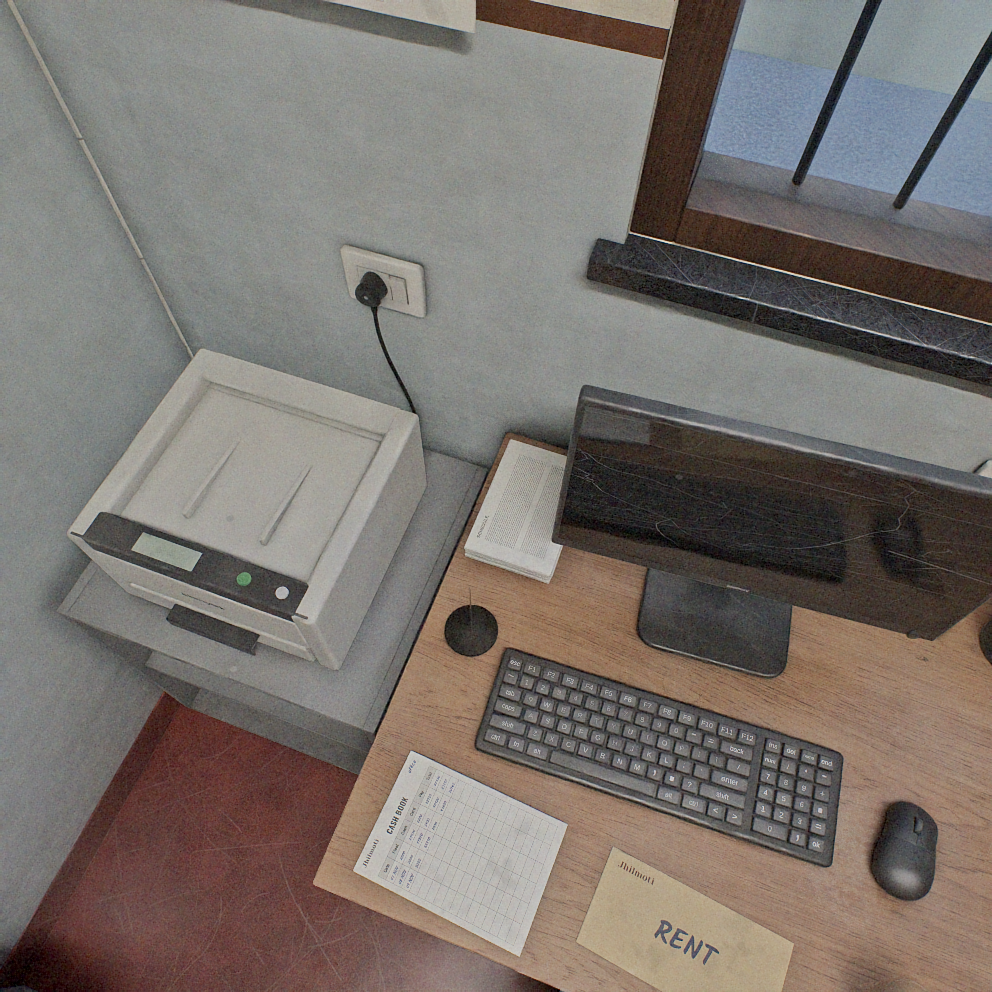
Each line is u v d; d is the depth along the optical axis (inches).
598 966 32.43
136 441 41.96
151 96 34.25
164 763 64.51
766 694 38.40
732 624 39.75
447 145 30.90
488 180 31.64
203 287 45.39
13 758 47.97
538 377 41.42
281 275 41.81
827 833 34.64
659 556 36.01
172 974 56.95
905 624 34.90
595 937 32.91
